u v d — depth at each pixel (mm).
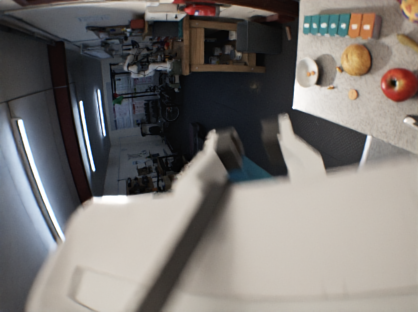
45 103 2074
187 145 6003
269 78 2144
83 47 2675
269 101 2223
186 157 6335
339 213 53
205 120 4267
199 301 55
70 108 2531
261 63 2221
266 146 102
